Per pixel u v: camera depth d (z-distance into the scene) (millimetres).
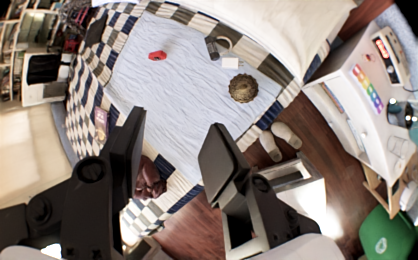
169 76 475
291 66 254
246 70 375
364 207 633
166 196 635
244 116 413
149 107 543
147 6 431
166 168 589
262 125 413
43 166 1264
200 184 546
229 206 56
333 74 309
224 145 64
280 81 349
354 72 212
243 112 411
